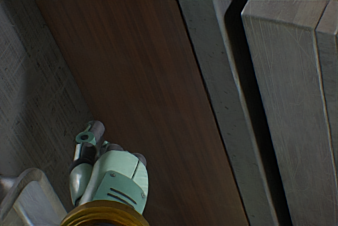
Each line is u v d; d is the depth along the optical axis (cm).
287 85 71.7
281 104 74.3
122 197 61.8
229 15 68.5
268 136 83.0
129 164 64.6
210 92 76.6
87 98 88.0
